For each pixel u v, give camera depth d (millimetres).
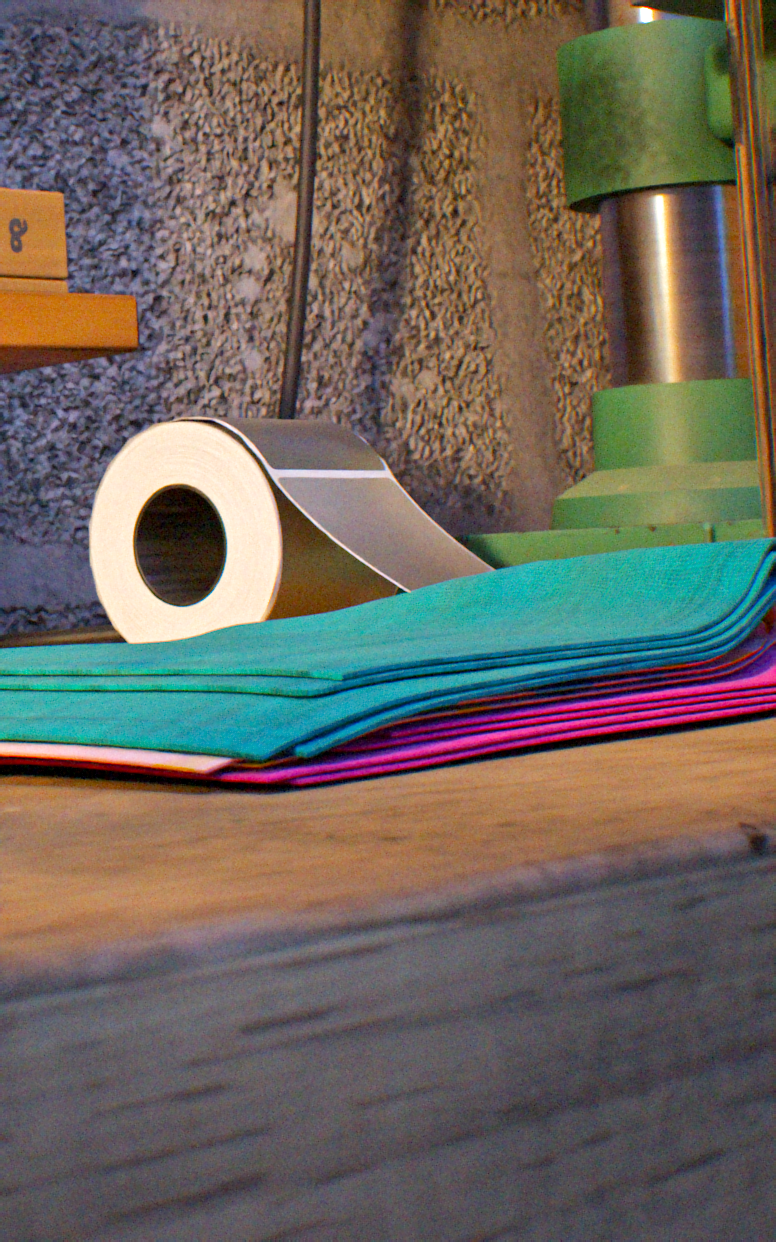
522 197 991
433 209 959
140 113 866
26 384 824
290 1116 182
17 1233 166
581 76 697
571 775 279
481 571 582
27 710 324
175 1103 175
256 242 897
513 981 199
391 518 589
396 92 951
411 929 192
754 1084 217
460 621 408
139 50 869
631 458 685
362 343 927
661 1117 209
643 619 375
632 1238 205
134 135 864
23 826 254
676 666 360
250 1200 179
